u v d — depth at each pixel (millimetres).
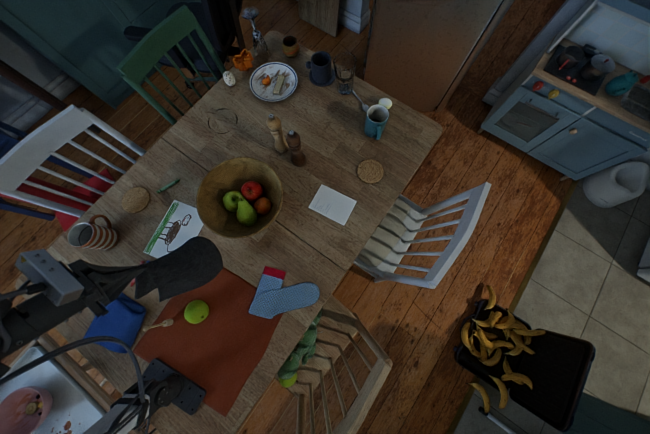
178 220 844
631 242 1572
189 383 707
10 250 1573
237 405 702
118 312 745
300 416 828
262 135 930
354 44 2001
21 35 1273
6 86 1609
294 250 817
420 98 1675
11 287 1513
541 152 1573
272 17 2080
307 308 769
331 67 953
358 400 636
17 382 716
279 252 815
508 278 1516
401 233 1099
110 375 723
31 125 1804
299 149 800
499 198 1652
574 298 1484
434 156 1735
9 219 1626
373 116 909
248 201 854
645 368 1386
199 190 756
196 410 696
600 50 1248
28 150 798
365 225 838
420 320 1455
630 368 1386
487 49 1982
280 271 795
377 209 853
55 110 1846
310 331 931
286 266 803
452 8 1125
